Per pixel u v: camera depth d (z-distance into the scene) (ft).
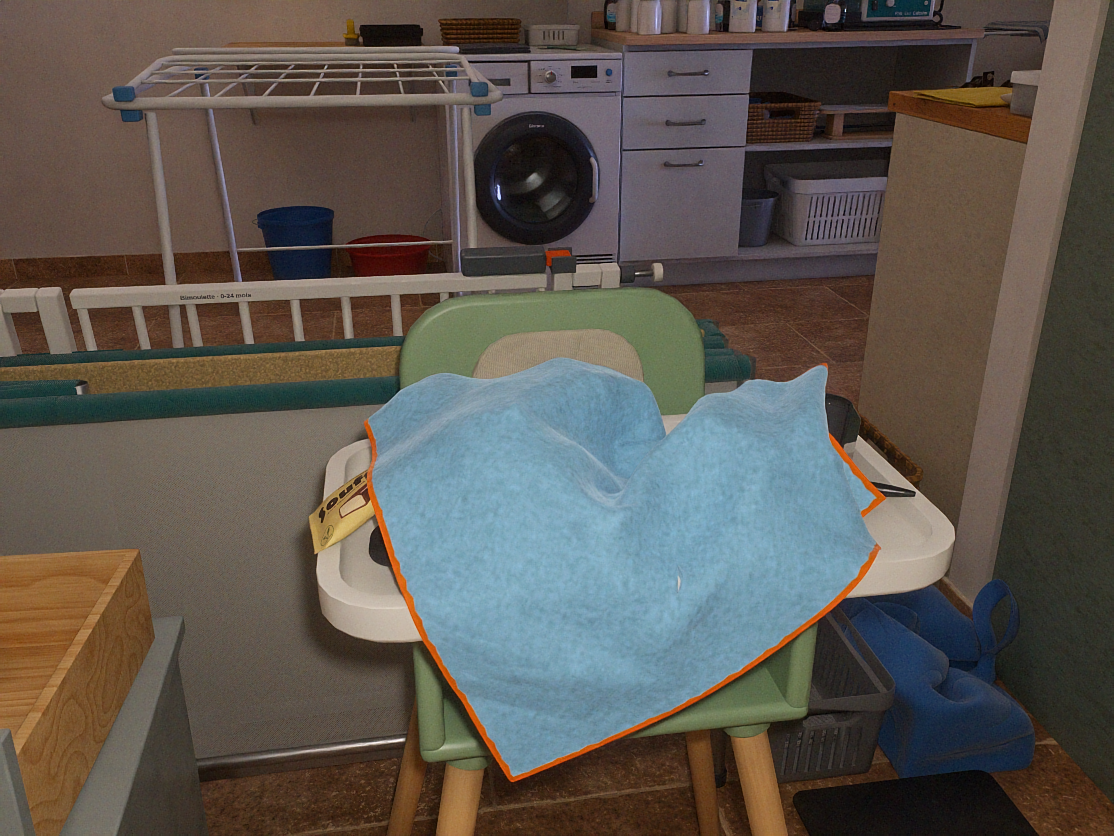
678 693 2.106
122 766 2.758
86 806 2.628
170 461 3.786
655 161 11.886
